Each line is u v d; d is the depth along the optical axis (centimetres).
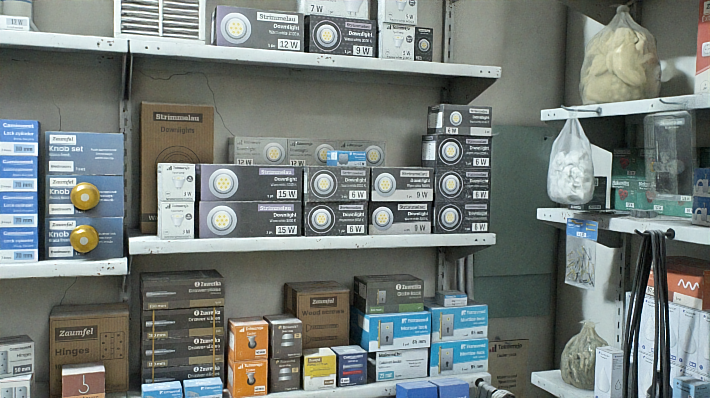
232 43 162.2
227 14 161.4
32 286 176.2
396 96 207.0
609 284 206.3
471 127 184.6
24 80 172.6
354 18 172.6
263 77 193.0
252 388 168.1
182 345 168.8
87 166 155.9
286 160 181.3
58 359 164.4
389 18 173.6
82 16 176.2
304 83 197.1
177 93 185.3
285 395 169.7
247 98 191.8
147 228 169.3
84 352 166.3
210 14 187.0
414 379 184.0
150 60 180.4
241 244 163.5
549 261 226.5
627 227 156.9
